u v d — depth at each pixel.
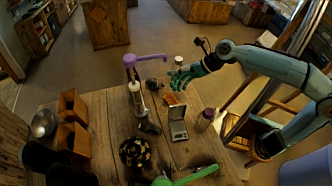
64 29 2.337
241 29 3.683
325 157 0.769
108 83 1.689
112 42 2.100
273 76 0.338
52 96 1.336
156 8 3.550
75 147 0.319
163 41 2.496
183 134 0.561
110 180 0.390
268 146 0.585
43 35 1.629
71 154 0.338
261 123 0.686
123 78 1.792
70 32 2.284
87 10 1.458
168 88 0.710
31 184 0.600
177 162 0.493
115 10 1.692
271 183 1.227
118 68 1.885
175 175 0.460
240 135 0.800
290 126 0.437
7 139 0.497
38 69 1.512
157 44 2.405
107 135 0.496
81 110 0.453
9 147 0.494
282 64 0.307
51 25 1.780
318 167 0.794
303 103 2.234
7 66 0.922
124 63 0.338
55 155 0.294
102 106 0.569
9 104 0.953
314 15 0.333
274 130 0.597
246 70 2.340
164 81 0.734
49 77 1.492
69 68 1.691
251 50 0.355
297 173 1.023
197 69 0.465
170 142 0.540
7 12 0.636
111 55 2.029
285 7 4.649
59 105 0.379
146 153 0.428
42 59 1.661
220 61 0.424
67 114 0.387
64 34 2.213
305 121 0.349
